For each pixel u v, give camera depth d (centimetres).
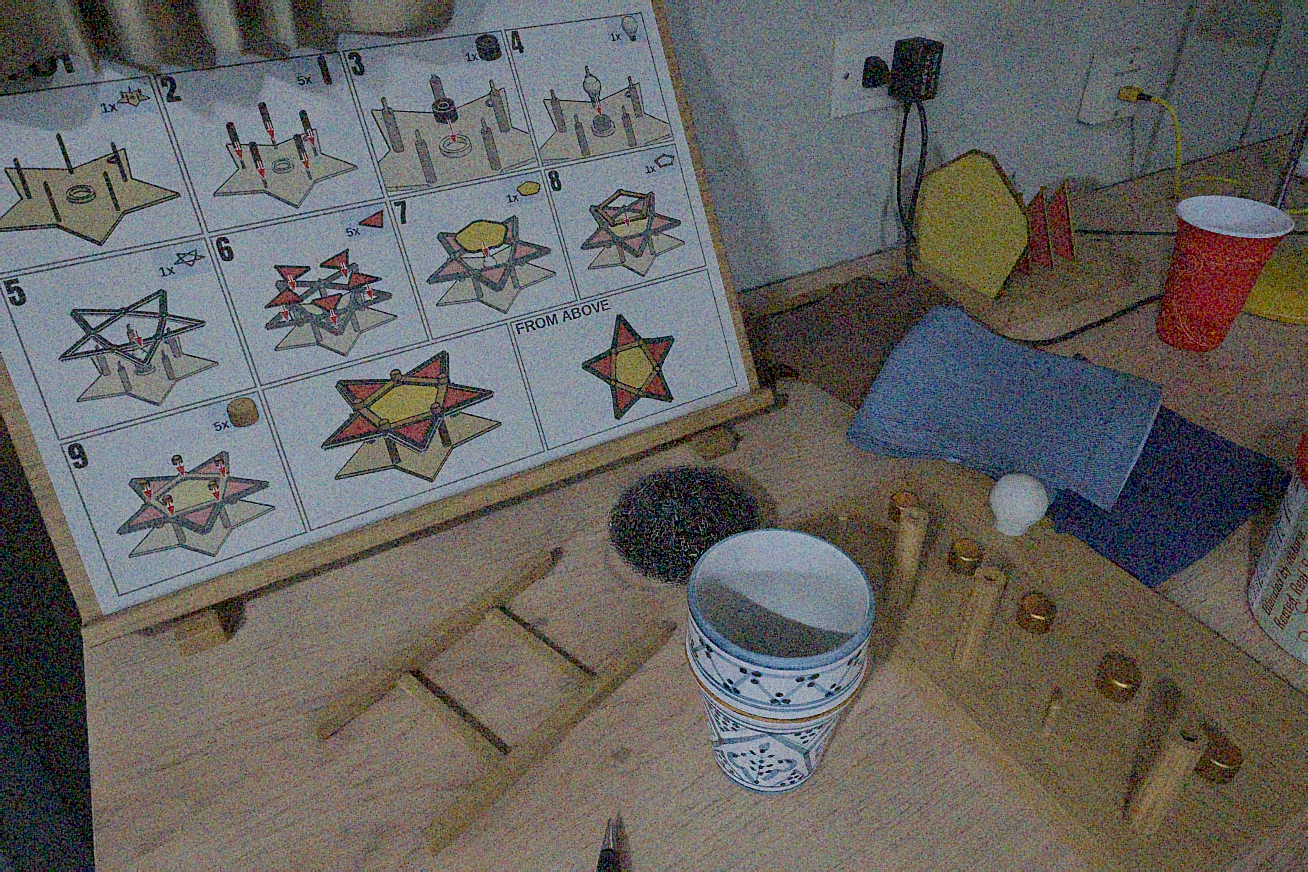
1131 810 36.9
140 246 46.7
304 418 50.5
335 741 43.3
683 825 39.5
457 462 54.3
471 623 48.7
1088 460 56.2
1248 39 104.1
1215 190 101.4
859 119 80.3
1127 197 100.0
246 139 48.8
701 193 61.0
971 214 75.4
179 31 45.3
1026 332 75.3
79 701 70.2
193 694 45.8
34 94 44.6
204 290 48.1
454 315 53.9
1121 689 41.8
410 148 52.5
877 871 37.7
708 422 60.2
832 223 85.2
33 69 44.5
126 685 46.3
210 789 41.3
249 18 47.5
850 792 40.7
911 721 43.8
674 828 39.4
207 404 48.3
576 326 57.3
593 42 57.3
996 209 72.9
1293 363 70.5
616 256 58.4
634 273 59.0
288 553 49.8
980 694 42.9
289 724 44.2
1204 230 66.1
